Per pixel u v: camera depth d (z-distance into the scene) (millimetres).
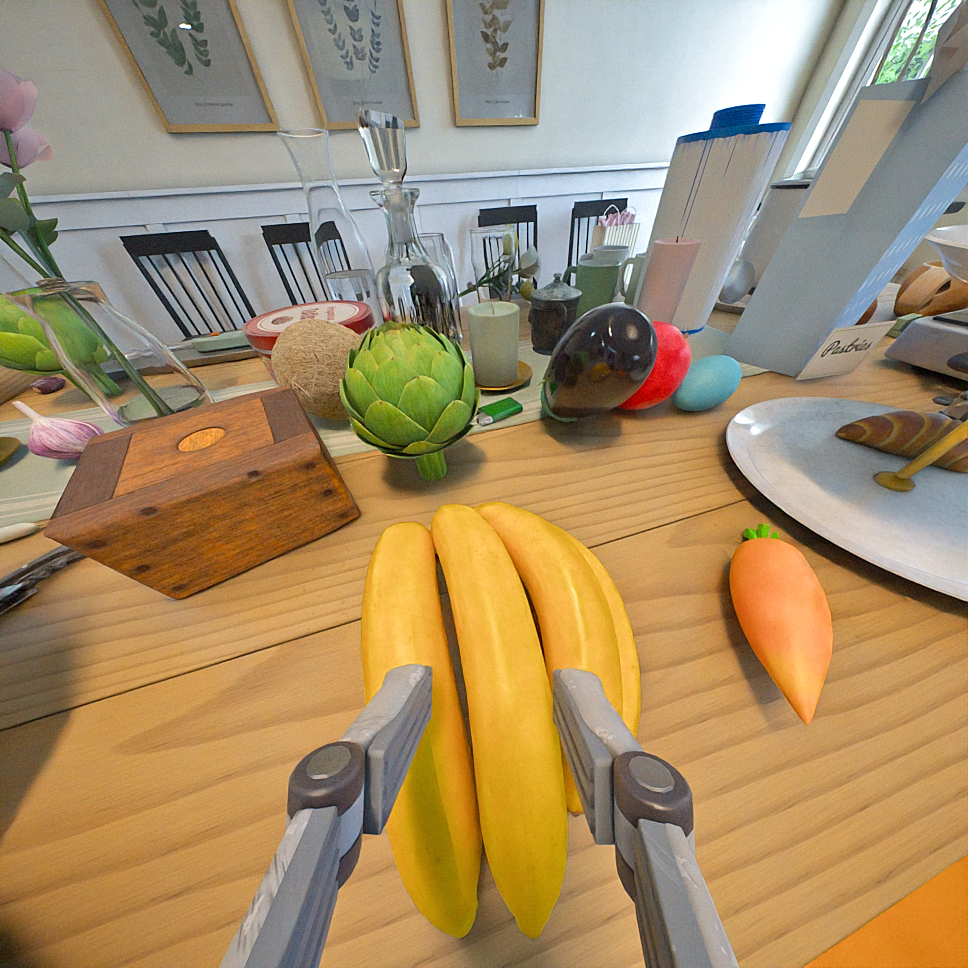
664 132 1749
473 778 114
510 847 89
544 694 106
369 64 1293
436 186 1612
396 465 315
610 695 116
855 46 1592
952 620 184
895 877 119
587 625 123
